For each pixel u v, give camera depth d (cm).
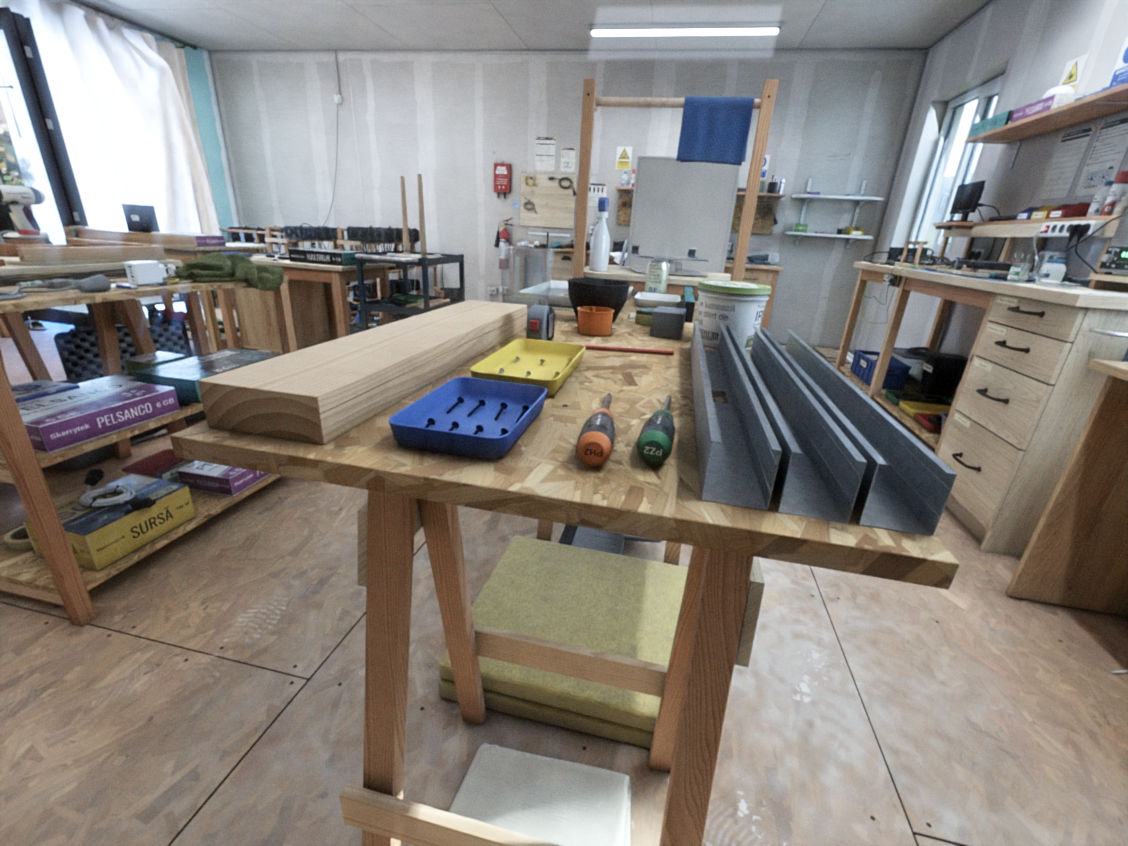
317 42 475.2
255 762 92.9
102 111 410.2
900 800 93.6
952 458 194.6
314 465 40.0
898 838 87.3
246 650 116.2
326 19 417.7
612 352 81.0
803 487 39.9
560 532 168.9
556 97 467.8
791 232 448.0
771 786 94.3
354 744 97.1
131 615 124.1
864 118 424.0
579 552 143.0
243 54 515.2
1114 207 194.3
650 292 147.2
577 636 113.4
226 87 531.0
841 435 37.8
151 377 144.5
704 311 88.2
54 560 112.7
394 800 63.2
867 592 149.0
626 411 54.6
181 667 111.0
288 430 42.3
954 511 196.7
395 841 67.1
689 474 41.0
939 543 33.5
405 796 88.9
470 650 88.2
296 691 107.1
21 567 123.9
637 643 112.5
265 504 174.4
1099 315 142.3
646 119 458.5
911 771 98.6
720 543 34.6
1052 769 100.8
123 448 198.1
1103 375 147.3
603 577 133.2
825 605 142.7
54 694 103.2
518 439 45.7
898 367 286.6
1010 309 166.1
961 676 121.5
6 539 129.9
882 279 275.6
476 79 477.0
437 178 517.2
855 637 131.5
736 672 118.6
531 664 90.1
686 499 37.1
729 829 87.0
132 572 138.5
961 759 101.6
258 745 95.8
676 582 133.1
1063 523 139.7
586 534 168.0
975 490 178.4
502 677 102.2
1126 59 210.8
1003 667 125.0
